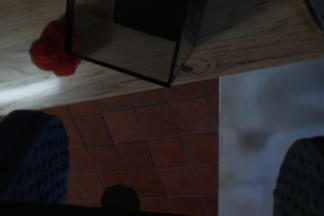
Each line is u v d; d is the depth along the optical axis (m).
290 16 0.274
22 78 0.384
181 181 1.604
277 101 0.418
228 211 0.519
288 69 0.396
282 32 0.281
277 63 0.294
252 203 0.499
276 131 0.436
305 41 0.279
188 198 1.638
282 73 0.400
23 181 0.067
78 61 0.323
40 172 0.077
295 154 0.092
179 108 1.427
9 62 0.379
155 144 1.549
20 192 0.068
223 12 0.288
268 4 0.275
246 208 0.507
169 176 1.611
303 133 0.427
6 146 0.070
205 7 0.289
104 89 0.359
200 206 1.639
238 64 0.304
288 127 0.429
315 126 0.418
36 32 0.351
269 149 0.451
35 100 0.393
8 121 0.079
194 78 0.323
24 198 0.068
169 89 1.400
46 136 0.081
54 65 0.316
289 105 0.415
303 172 0.086
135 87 0.346
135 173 1.665
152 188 1.677
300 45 0.282
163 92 1.415
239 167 0.477
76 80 0.364
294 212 0.089
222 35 0.297
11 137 0.073
